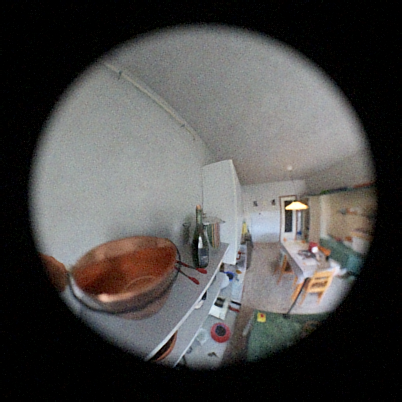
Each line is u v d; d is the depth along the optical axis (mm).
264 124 554
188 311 91
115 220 195
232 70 167
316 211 1213
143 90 190
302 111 243
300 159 954
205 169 781
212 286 358
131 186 262
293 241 1234
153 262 221
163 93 308
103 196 167
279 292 607
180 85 273
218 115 551
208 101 415
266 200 2926
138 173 290
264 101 325
